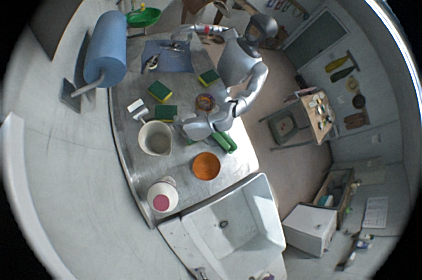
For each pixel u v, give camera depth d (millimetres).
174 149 509
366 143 1465
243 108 409
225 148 546
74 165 131
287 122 2015
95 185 177
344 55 1432
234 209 826
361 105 1428
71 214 76
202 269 373
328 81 2119
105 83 227
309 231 1015
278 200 1645
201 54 685
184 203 465
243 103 409
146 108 480
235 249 734
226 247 721
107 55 165
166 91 525
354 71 1364
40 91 56
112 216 183
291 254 1136
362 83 1273
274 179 1705
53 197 55
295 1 1266
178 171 492
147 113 505
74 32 117
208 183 520
